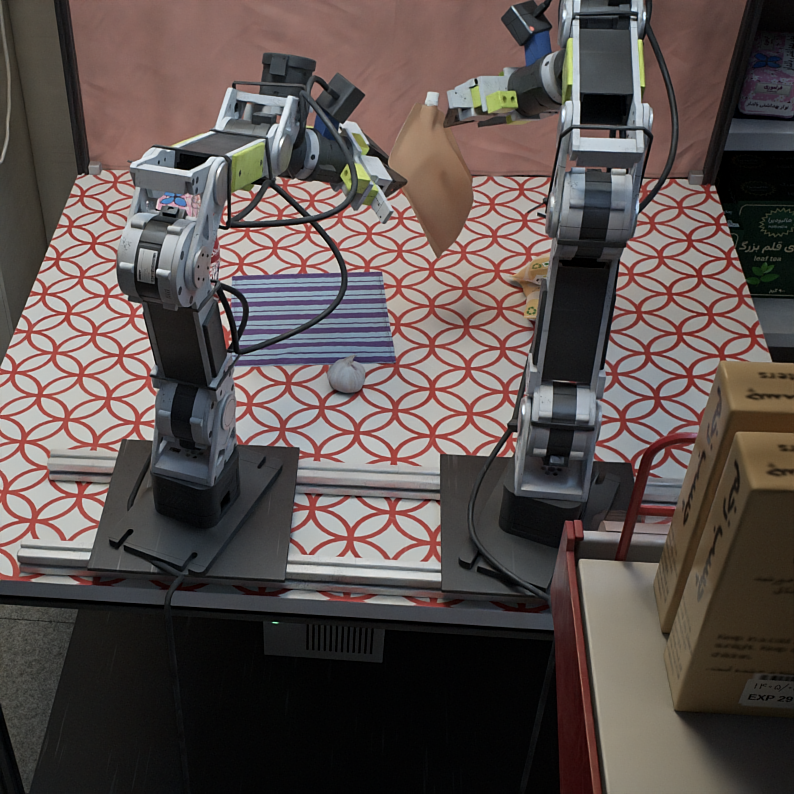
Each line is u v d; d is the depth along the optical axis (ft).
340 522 4.905
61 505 5.067
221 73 6.597
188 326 4.139
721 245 6.171
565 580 1.539
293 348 5.730
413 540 4.811
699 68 6.242
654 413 5.277
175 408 4.436
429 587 4.573
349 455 5.191
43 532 4.958
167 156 3.993
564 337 4.201
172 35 6.475
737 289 5.894
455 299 5.965
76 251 6.467
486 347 5.676
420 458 5.153
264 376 5.612
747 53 6.081
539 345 4.239
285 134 4.376
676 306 5.823
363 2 6.235
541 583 4.413
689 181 6.593
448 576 4.506
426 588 4.573
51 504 5.075
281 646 7.072
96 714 6.908
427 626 4.696
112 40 6.538
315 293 6.061
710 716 1.350
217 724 6.812
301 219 4.094
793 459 1.145
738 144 6.827
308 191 6.780
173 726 6.819
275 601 4.658
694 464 1.326
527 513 4.492
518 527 4.559
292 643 7.040
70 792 6.548
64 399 5.571
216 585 4.697
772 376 1.231
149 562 4.641
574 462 4.500
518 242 6.295
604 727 1.347
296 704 6.880
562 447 4.286
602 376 4.214
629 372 5.487
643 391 5.387
